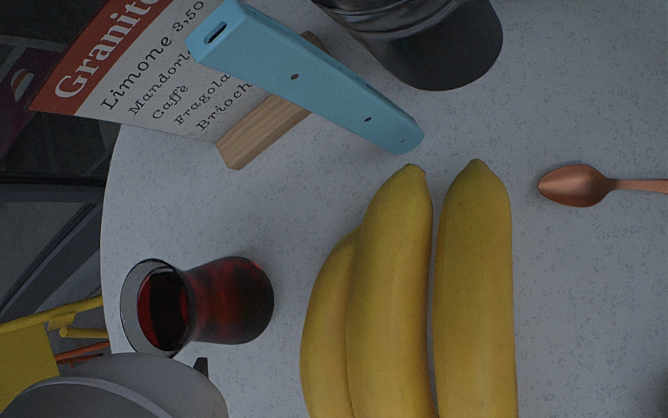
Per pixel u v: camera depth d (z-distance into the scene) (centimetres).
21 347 60.7
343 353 24.0
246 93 26.8
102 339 158.6
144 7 16.2
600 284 22.9
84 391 12.6
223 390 37.0
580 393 24.7
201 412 16.6
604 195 21.2
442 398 19.8
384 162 27.2
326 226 30.0
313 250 30.8
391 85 25.7
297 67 14.7
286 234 31.5
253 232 32.7
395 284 20.3
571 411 25.1
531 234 24.1
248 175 31.9
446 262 19.5
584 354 24.1
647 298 21.7
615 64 19.0
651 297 21.6
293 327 32.8
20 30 60.7
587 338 23.9
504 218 19.6
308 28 27.1
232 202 33.0
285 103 27.8
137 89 21.8
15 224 177.1
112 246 40.1
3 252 186.2
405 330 20.5
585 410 24.7
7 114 97.9
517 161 23.5
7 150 97.4
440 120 24.9
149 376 16.5
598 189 21.5
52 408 11.7
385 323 20.3
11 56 64.8
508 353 18.6
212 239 34.5
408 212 20.4
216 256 34.7
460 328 18.7
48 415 11.4
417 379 21.0
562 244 23.4
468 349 18.5
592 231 22.4
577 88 20.6
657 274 21.1
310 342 24.1
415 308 20.8
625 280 22.1
